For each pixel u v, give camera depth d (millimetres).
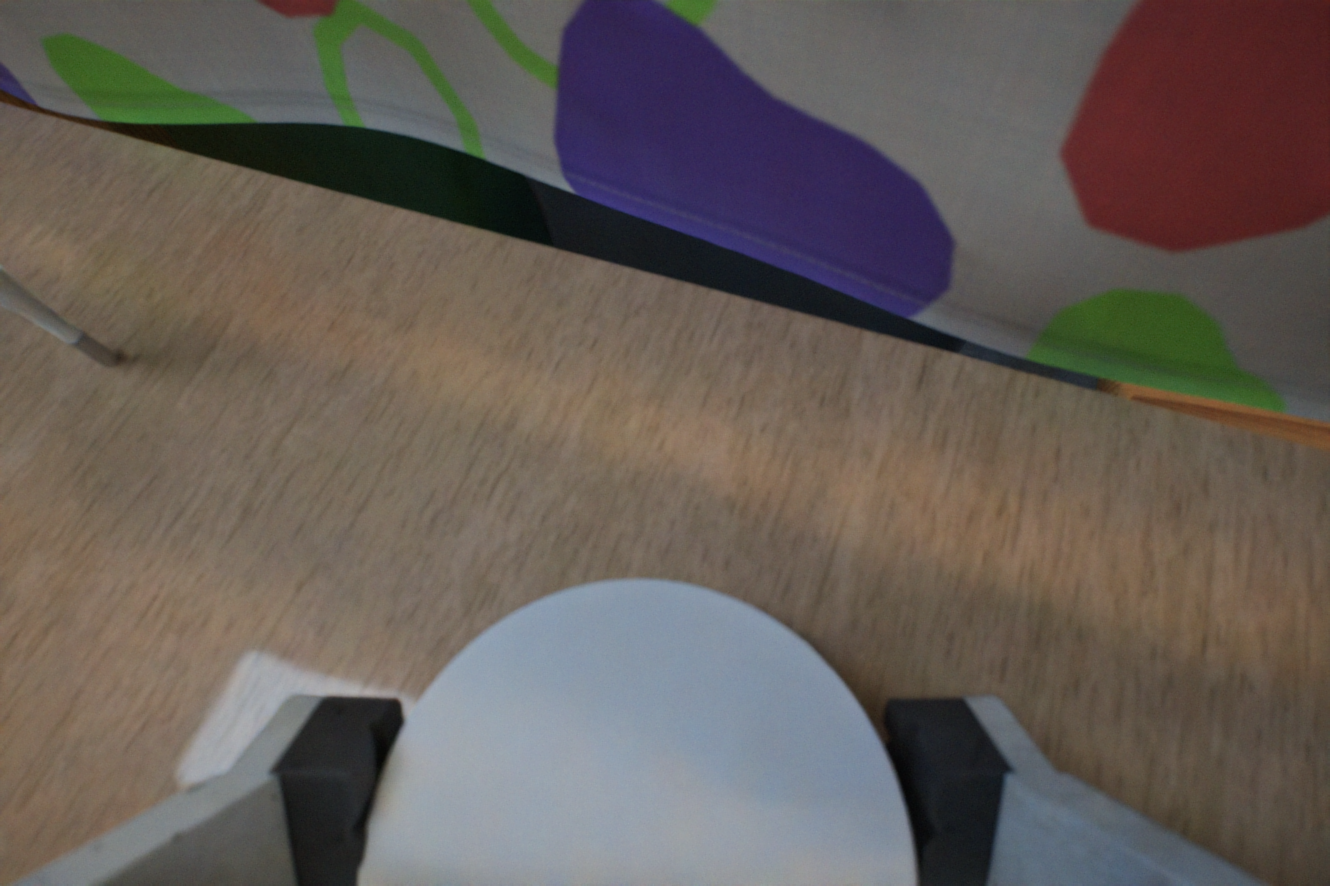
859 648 115
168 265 165
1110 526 120
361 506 134
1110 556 118
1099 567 117
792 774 86
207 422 145
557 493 132
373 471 137
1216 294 107
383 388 145
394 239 162
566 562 126
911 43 94
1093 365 129
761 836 83
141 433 145
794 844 83
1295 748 104
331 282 158
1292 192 90
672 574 123
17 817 116
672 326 145
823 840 83
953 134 102
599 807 86
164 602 129
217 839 76
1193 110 85
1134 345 122
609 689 92
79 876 67
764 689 90
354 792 83
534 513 130
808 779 86
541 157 157
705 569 123
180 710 121
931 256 124
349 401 144
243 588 129
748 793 85
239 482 139
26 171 183
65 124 190
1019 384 133
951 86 96
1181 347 119
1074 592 116
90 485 141
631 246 579
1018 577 118
